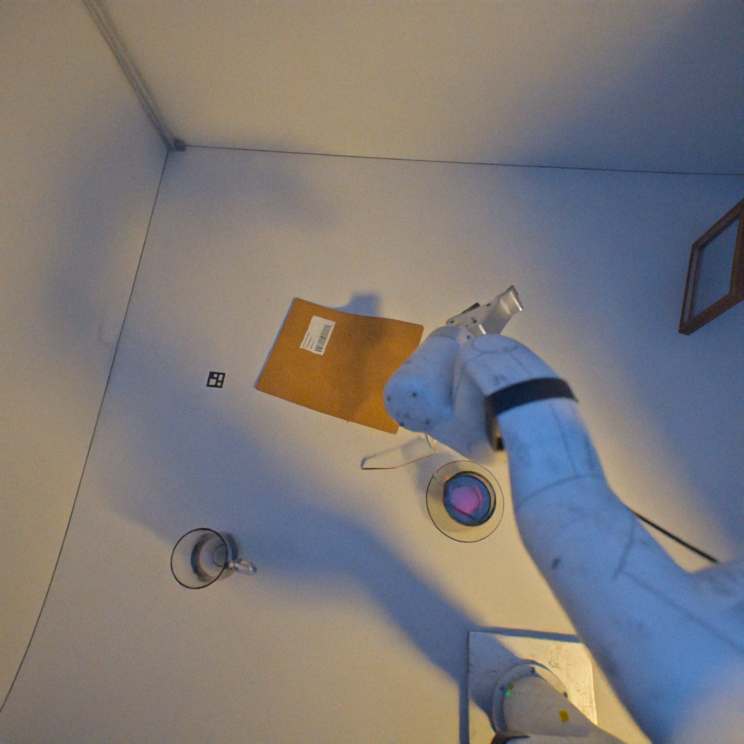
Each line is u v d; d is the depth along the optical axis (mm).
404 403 534
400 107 1031
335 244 1094
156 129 1116
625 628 308
